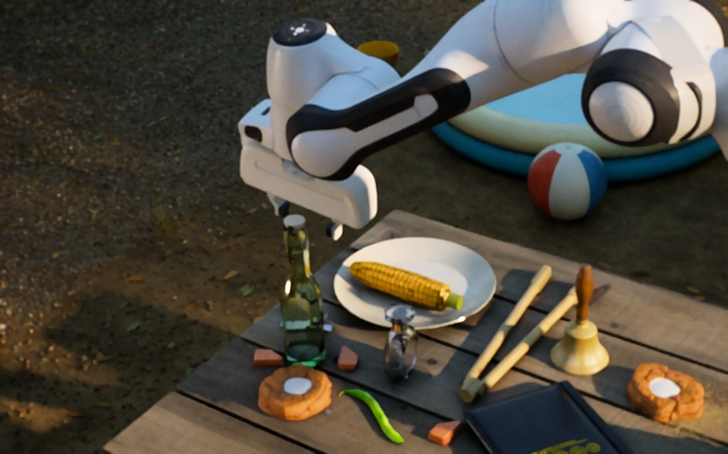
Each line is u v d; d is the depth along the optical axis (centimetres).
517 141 365.1
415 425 169.1
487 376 174.6
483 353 179.1
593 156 344.0
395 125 141.4
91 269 341.3
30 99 435.1
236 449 166.4
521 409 167.0
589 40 129.7
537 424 164.2
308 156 147.3
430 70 137.2
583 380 175.9
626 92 122.9
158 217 357.7
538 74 134.6
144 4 507.5
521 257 203.3
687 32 126.3
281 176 169.8
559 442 161.0
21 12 497.5
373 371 179.5
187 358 305.2
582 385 175.0
